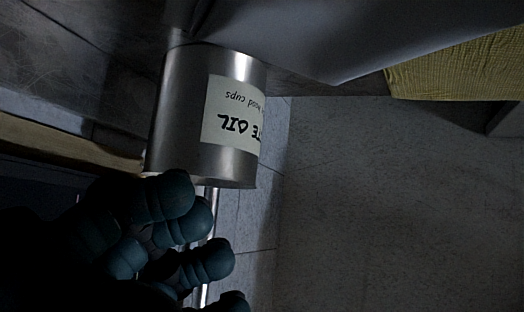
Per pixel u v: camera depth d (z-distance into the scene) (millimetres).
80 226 88
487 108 867
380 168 937
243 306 116
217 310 116
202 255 119
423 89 357
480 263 796
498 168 828
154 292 53
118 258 104
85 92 335
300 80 384
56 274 53
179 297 121
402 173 914
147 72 406
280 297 954
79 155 341
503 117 699
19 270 51
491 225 806
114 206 94
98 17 287
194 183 400
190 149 300
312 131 1028
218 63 316
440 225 851
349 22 153
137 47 341
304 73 248
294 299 940
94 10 276
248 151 322
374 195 928
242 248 760
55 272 53
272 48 217
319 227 961
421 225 868
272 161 926
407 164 914
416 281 842
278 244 990
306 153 1020
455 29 120
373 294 871
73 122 347
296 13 155
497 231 798
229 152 308
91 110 344
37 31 280
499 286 769
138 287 52
